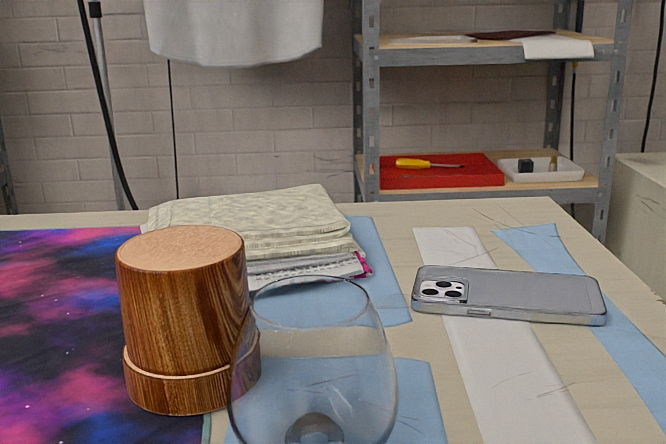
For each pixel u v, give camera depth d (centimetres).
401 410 42.4
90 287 60.2
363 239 69.9
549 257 64.4
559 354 48.2
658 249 174.9
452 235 70.4
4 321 54.5
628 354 47.9
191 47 186.4
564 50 170.4
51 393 44.8
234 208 67.8
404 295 57.6
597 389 44.1
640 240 184.4
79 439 40.2
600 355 48.0
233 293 41.7
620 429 40.2
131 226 75.0
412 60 171.9
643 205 182.0
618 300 55.8
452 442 39.5
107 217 78.3
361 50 181.3
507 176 194.8
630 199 189.3
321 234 61.7
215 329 41.2
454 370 46.6
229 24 181.0
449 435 40.1
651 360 47.1
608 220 203.9
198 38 184.6
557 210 77.1
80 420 42.0
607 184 185.0
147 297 39.9
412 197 184.2
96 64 194.9
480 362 47.4
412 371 46.5
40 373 47.2
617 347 48.8
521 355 48.1
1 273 63.5
